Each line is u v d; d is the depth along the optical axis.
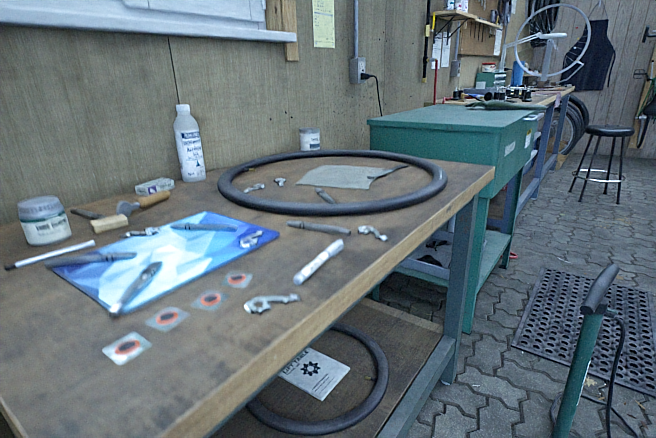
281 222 0.737
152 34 0.960
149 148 1.012
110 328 0.438
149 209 0.831
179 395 0.343
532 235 2.592
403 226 0.701
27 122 0.788
